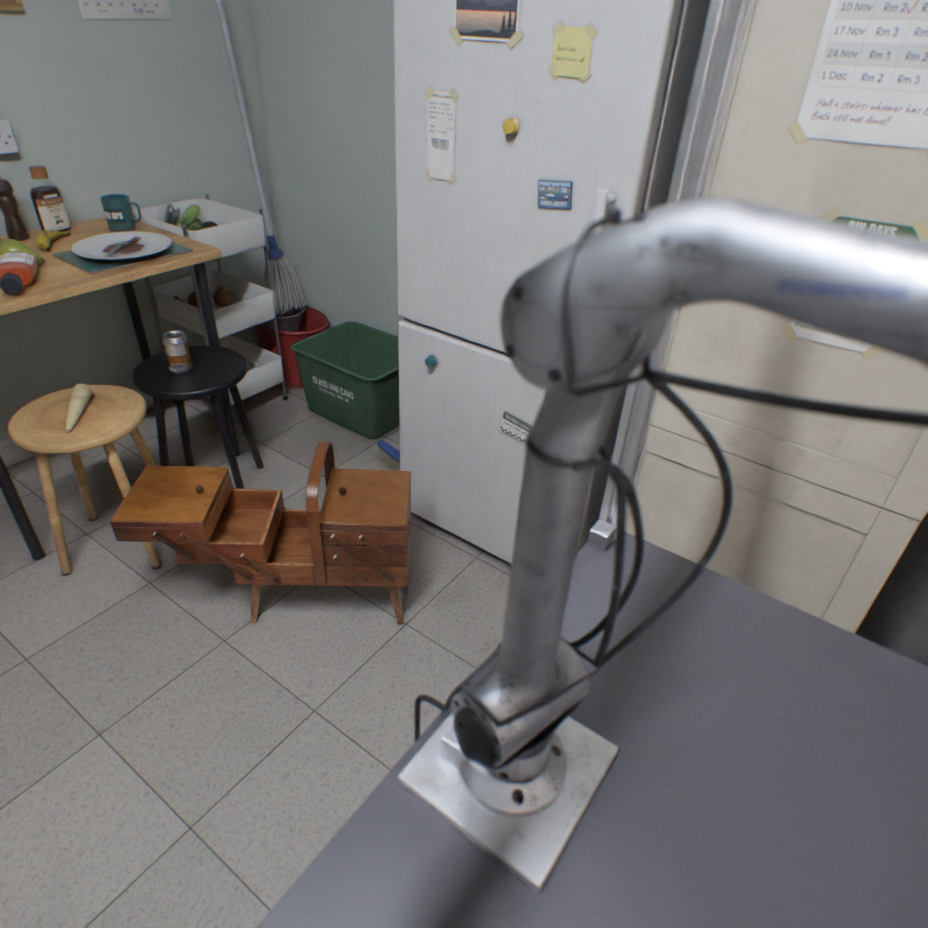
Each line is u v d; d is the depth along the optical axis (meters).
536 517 0.419
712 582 0.849
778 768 0.638
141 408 1.699
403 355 1.735
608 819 0.589
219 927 1.131
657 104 1.115
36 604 1.711
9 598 1.724
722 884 0.549
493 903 0.529
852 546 1.274
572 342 0.323
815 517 1.293
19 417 1.636
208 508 1.520
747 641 0.769
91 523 1.985
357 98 2.208
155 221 2.124
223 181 2.476
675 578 0.852
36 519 1.988
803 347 1.164
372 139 2.247
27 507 2.033
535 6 1.141
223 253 2.146
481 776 0.587
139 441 1.830
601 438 0.394
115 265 1.740
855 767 0.642
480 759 0.525
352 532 1.513
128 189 2.201
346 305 2.706
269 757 1.392
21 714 1.448
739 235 0.259
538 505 0.413
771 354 1.202
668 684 0.713
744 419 1.289
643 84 1.094
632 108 1.121
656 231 0.282
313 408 2.568
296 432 2.464
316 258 2.686
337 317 2.774
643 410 0.787
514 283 0.343
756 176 1.087
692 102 0.608
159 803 1.301
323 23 2.154
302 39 2.234
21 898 1.154
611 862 0.559
